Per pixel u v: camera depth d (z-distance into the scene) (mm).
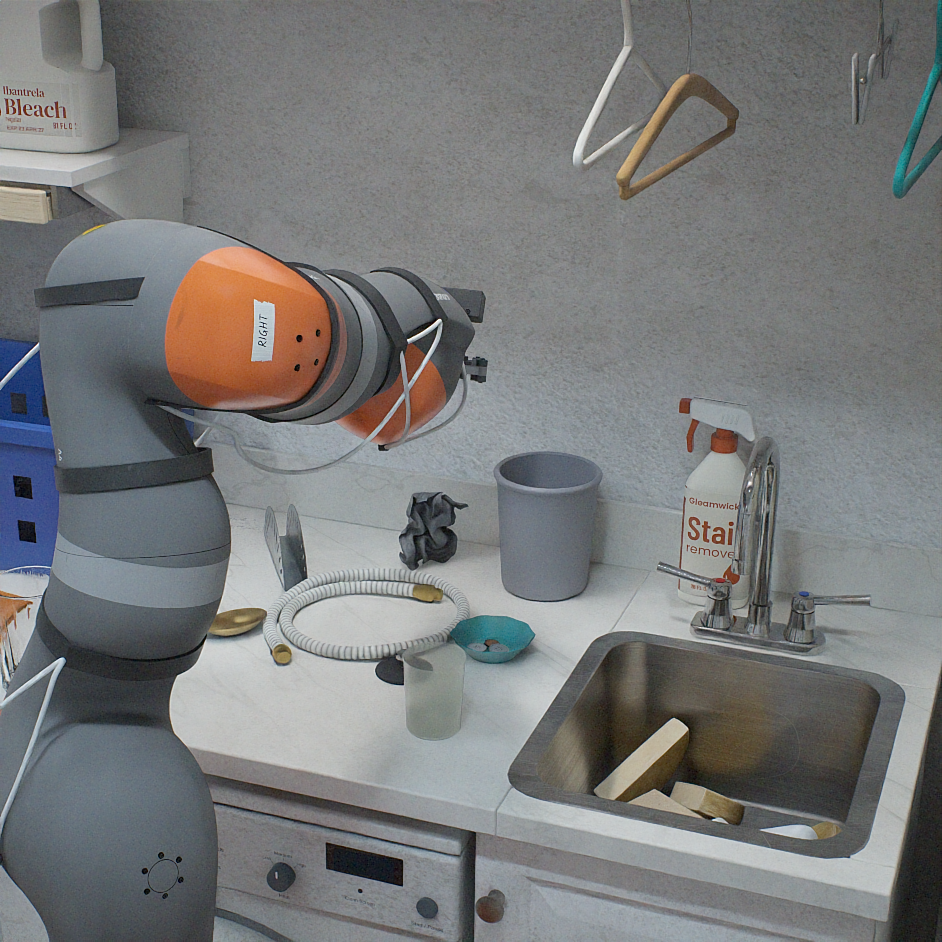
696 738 2079
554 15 2064
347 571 2203
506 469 2194
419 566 2264
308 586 2163
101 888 1302
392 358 1509
